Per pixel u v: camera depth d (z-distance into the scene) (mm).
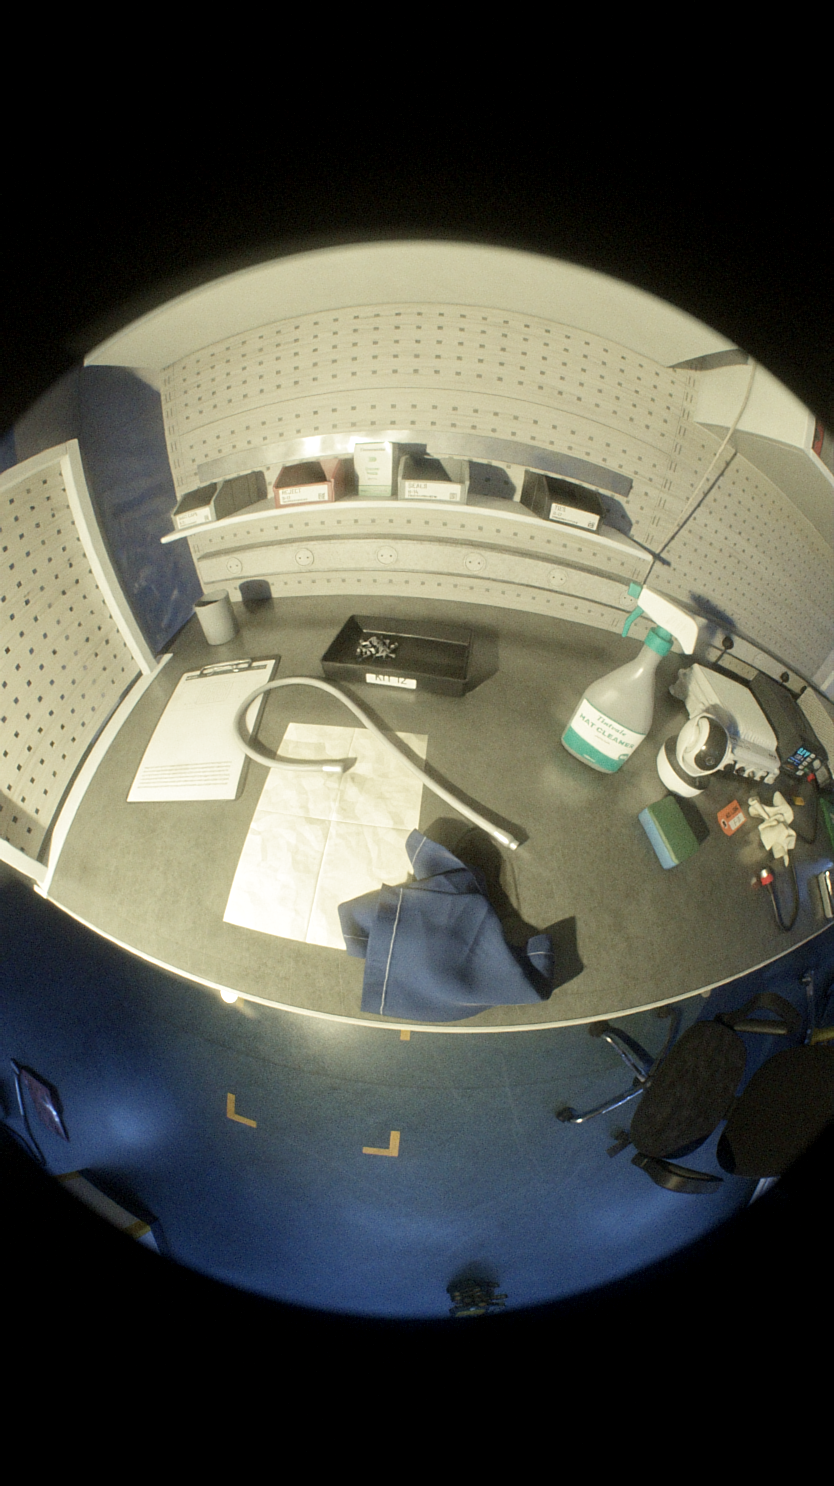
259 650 581
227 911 320
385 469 377
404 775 433
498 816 406
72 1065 477
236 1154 510
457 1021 272
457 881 340
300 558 589
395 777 430
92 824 356
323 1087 754
